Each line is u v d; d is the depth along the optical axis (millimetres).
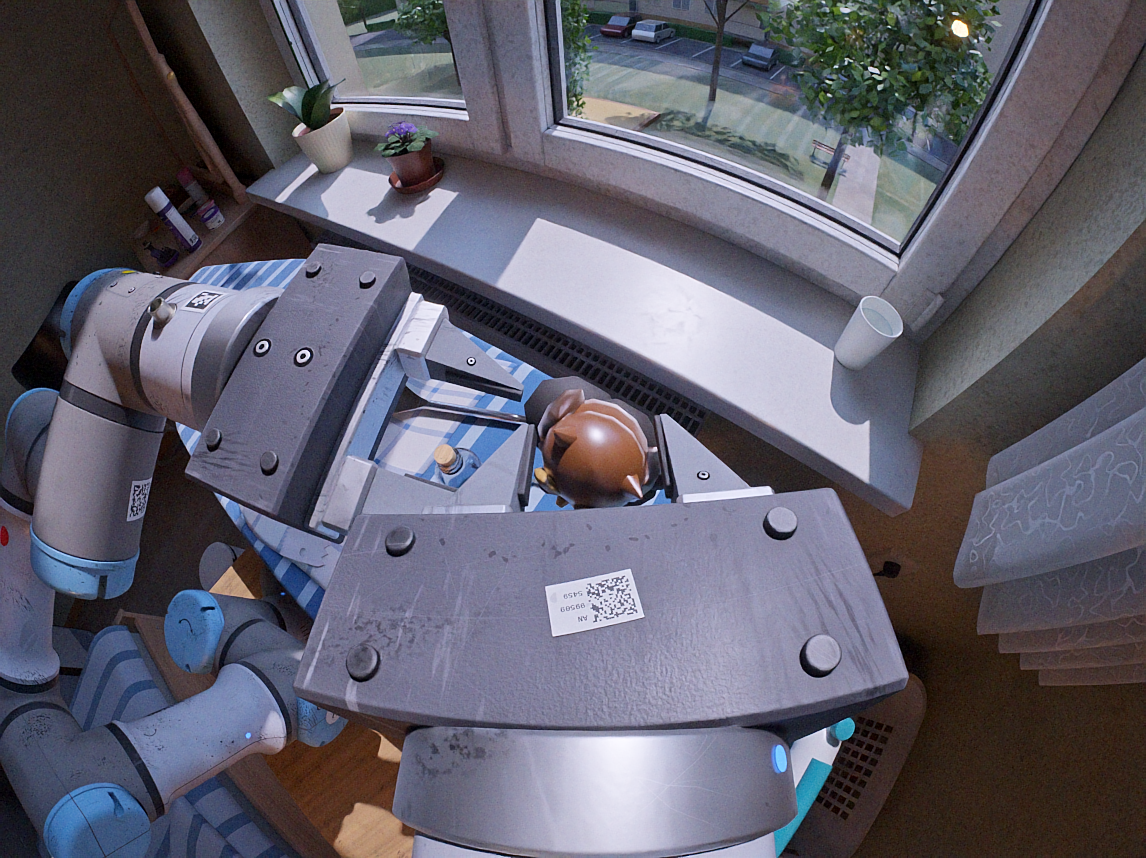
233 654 281
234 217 816
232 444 101
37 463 94
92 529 105
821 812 733
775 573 60
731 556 64
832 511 66
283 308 121
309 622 434
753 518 69
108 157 680
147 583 1175
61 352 561
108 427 112
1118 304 133
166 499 1340
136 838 81
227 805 499
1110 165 106
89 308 105
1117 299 132
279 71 637
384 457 408
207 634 279
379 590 67
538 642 57
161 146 842
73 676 663
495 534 74
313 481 116
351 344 120
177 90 501
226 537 1263
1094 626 135
